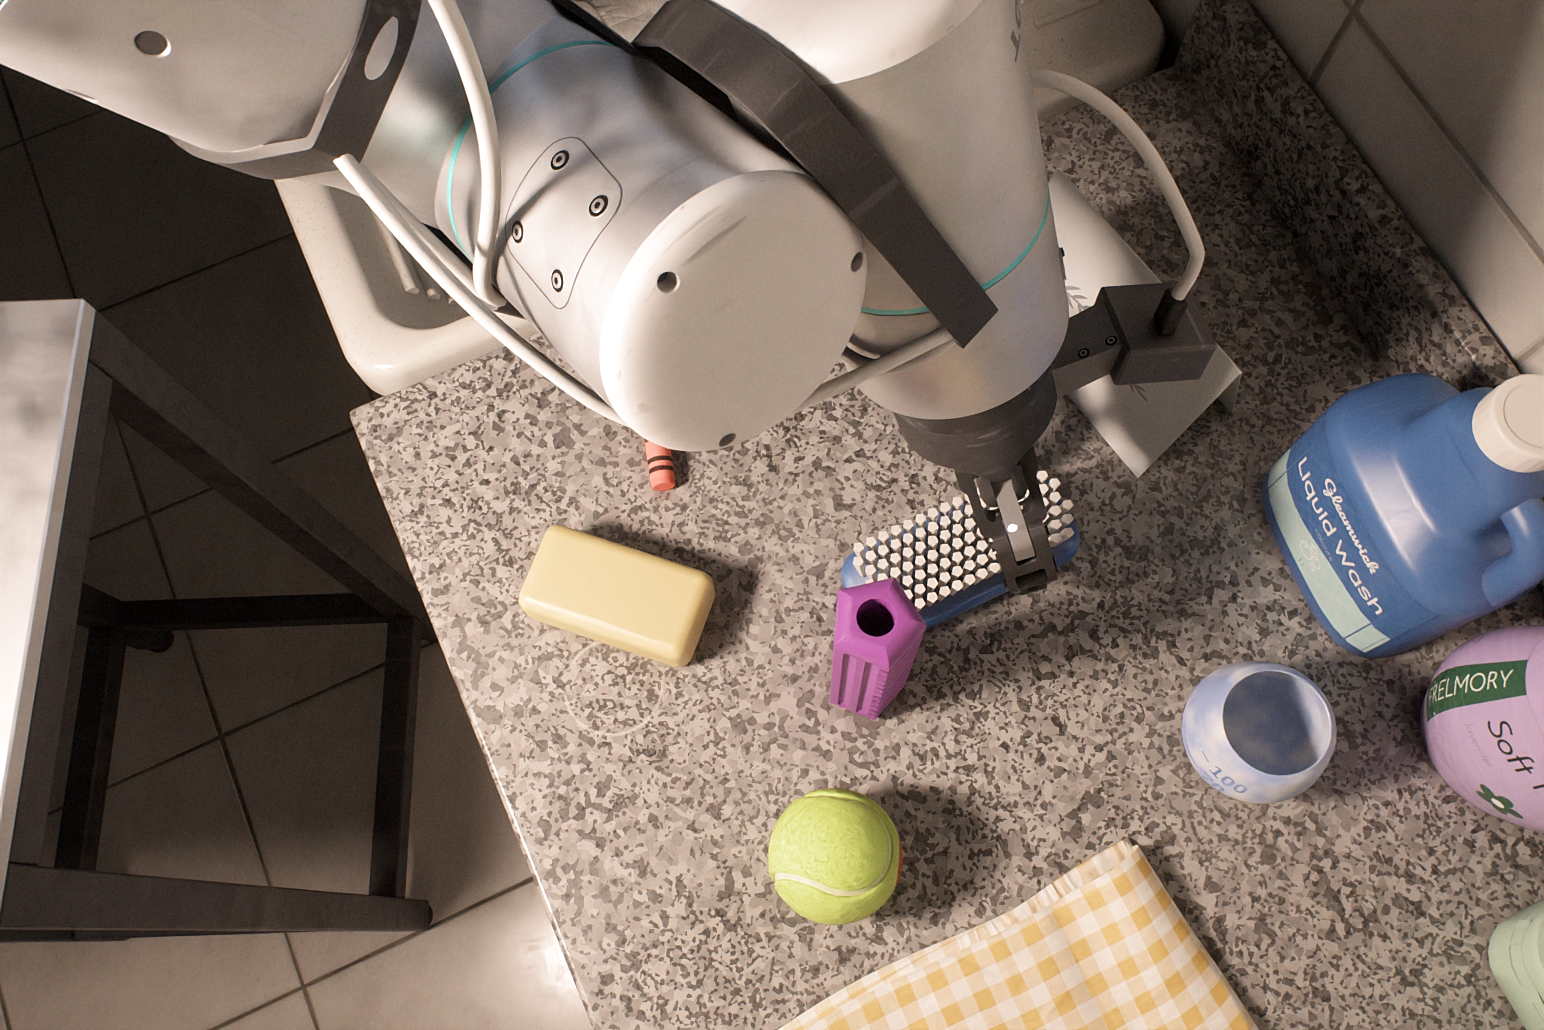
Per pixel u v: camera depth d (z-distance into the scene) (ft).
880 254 1.396
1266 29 2.369
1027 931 2.070
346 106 1.212
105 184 5.955
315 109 1.209
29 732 2.395
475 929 4.858
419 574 2.306
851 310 1.367
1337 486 2.012
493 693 2.234
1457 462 1.803
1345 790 2.150
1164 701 2.204
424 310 2.634
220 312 5.727
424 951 4.837
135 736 5.123
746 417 1.366
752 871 2.128
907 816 2.151
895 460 2.357
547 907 2.119
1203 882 2.107
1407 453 1.910
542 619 2.214
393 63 1.228
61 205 5.924
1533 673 1.841
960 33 1.189
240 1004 4.791
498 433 2.391
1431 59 2.040
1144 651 2.233
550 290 1.283
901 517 2.321
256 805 5.025
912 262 1.356
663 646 2.143
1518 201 1.997
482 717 2.221
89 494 2.624
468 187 1.381
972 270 1.434
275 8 1.124
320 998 4.791
